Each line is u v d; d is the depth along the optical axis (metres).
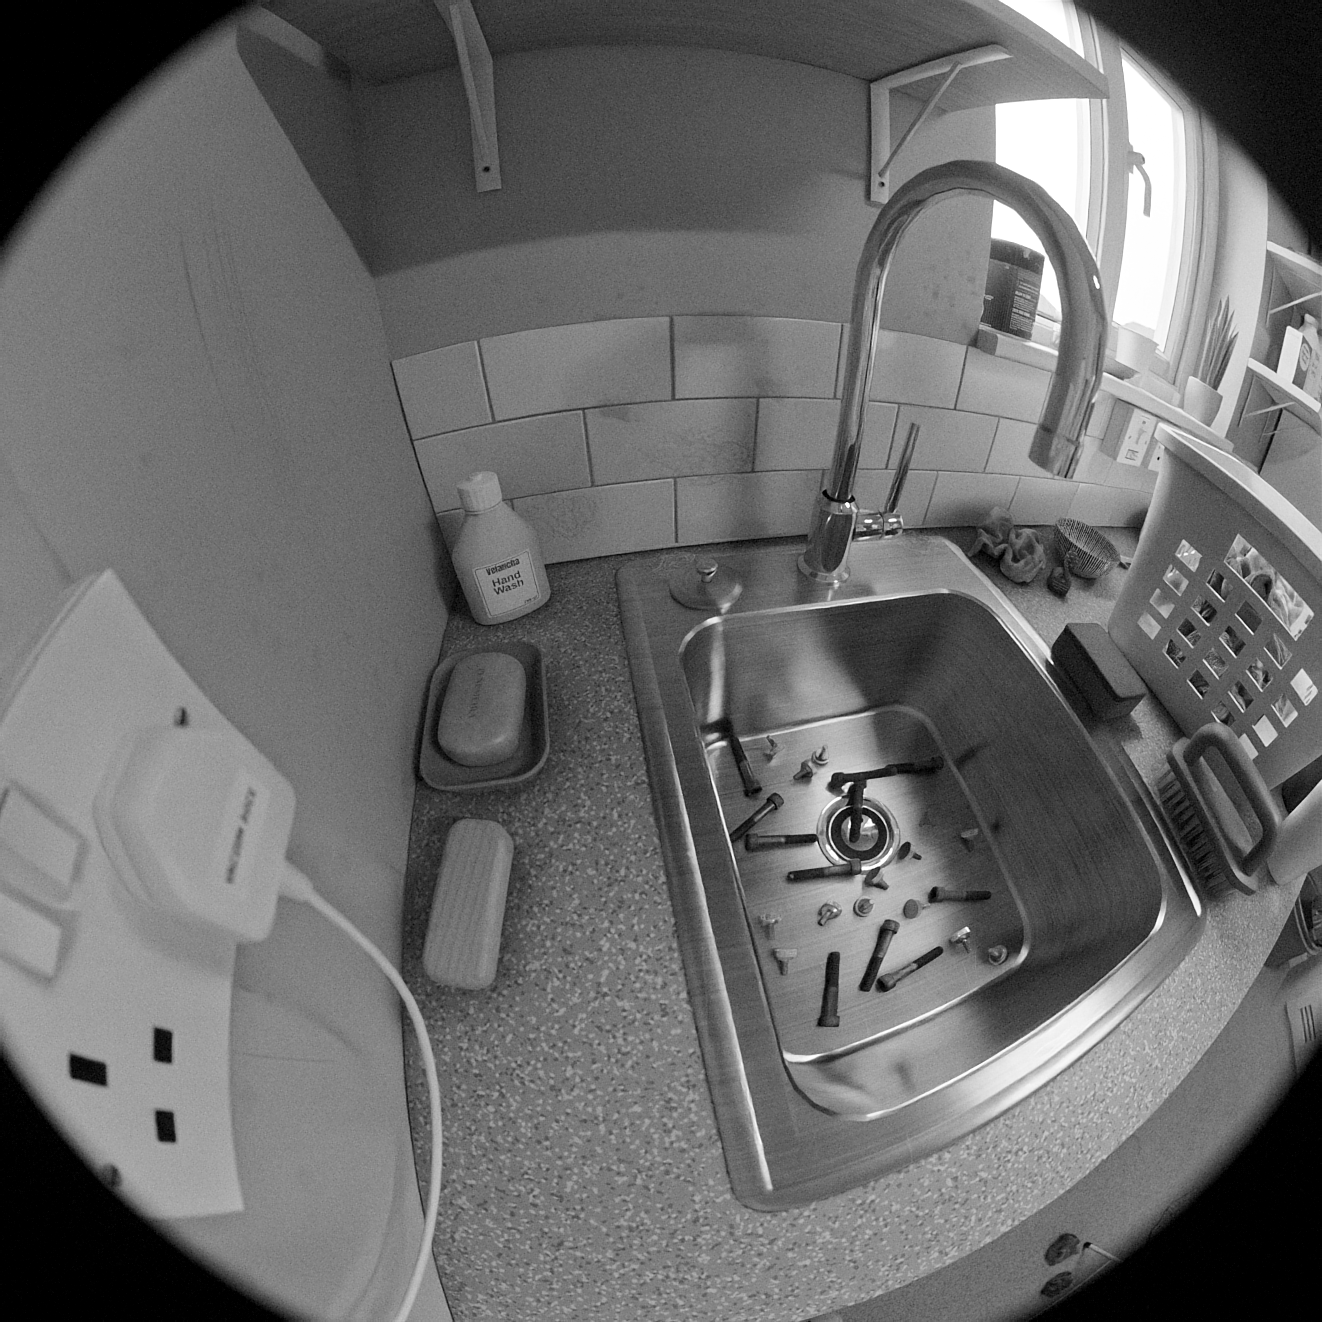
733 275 0.290
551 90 0.156
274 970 0.109
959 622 0.426
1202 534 0.207
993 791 0.392
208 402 0.110
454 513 0.397
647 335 0.315
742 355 0.336
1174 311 0.358
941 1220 0.074
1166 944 0.144
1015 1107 0.114
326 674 0.203
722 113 0.184
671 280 0.289
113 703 0.056
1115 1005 0.132
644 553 0.466
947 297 0.302
